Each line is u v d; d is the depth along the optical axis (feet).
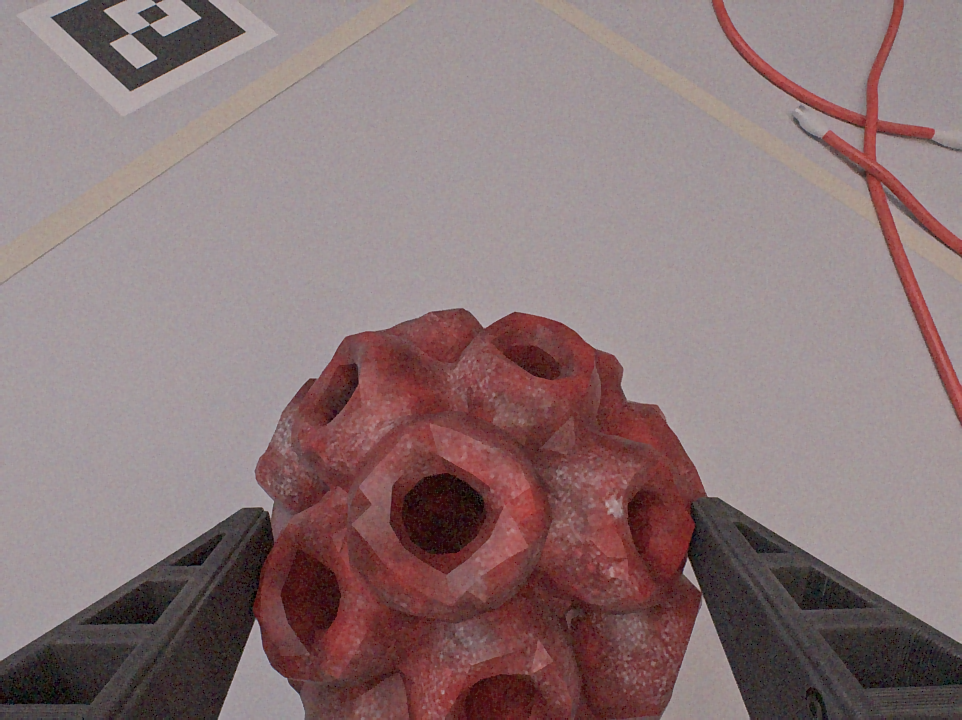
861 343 0.957
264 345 0.820
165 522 0.710
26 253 0.828
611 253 0.965
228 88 1.003
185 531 0.708
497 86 1.089
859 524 0.827
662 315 0.928
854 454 0.872
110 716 0.221
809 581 0.303
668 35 1.218
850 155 1.102
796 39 1.272
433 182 0.977
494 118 1.055
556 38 1.167
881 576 0.800
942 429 0.910
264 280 0.862
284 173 0.945
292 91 1.019
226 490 0.734
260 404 0.785
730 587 0.316
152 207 0.887
